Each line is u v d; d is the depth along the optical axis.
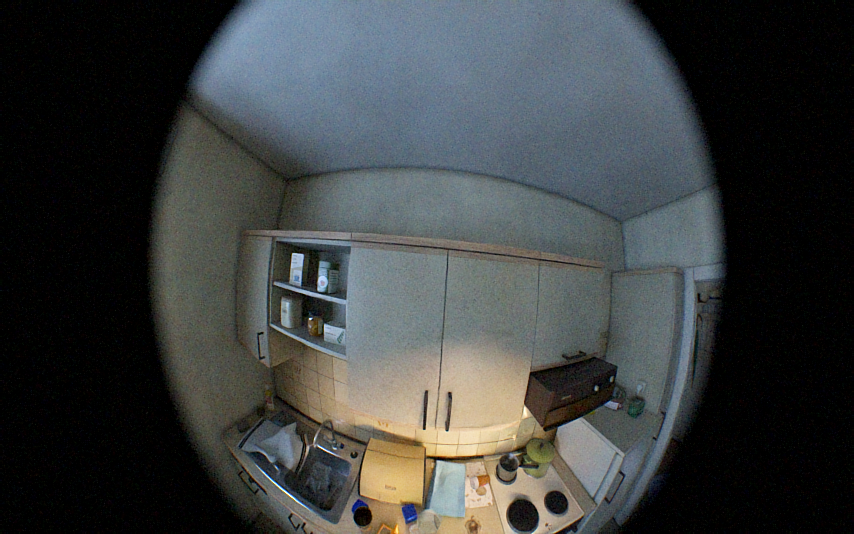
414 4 0.193
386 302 0.555
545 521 0.246
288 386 0.789
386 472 0.517
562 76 0.285
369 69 0.367
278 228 0.915
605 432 0.378
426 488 0.542
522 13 0.172
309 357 0.821
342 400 0.797
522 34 0.224
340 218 0.916
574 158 0.591
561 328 0.543
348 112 0.528
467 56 0.330
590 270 0.566
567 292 0.558
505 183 0.939
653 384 0.320
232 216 0.492
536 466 0.520
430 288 0.561
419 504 0.433
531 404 0.469
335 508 0.300
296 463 0.414
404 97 0.493
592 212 0.932
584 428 0.511
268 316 0.554
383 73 0.390
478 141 0.688
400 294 0.558
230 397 0.351
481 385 0.525
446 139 0.705
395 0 0.178
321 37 0.216
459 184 0.936
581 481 0.345
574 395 0.381
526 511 0.333
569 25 0.142
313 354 0.824
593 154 0.508
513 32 0.228
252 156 0.560
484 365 0.533
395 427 0.785
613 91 0.217
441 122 0.609
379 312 0.552
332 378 0.811
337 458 0.593
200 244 0.278
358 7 0.175
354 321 0.548
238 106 0.249
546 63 0.273
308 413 0.772
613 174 0.542
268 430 0.474
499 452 0.758
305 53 0.239
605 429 0.394
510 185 0.939
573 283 0.561
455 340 0.543
